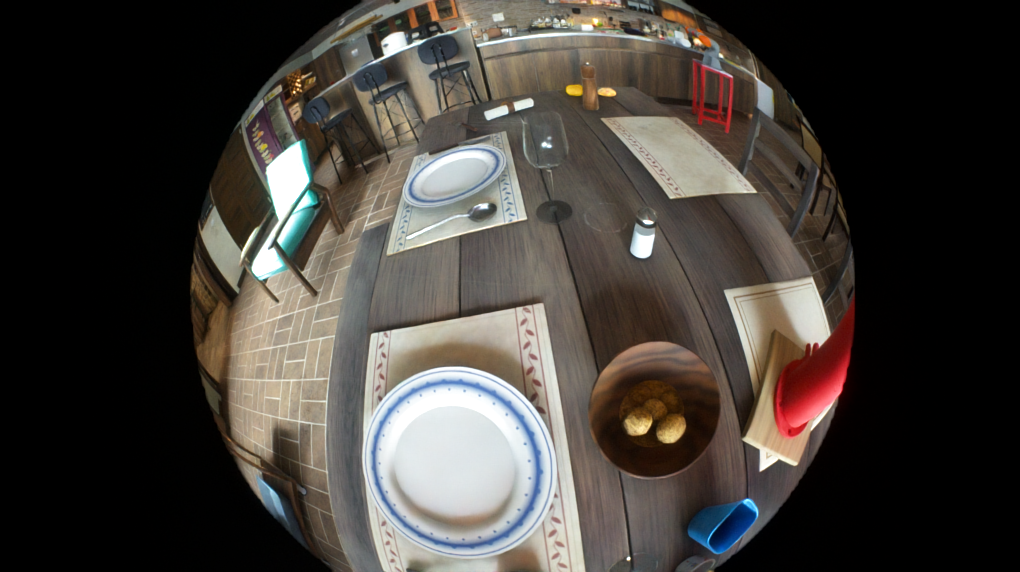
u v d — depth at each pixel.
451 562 0.226
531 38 1.892
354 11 1.415
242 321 1.741
